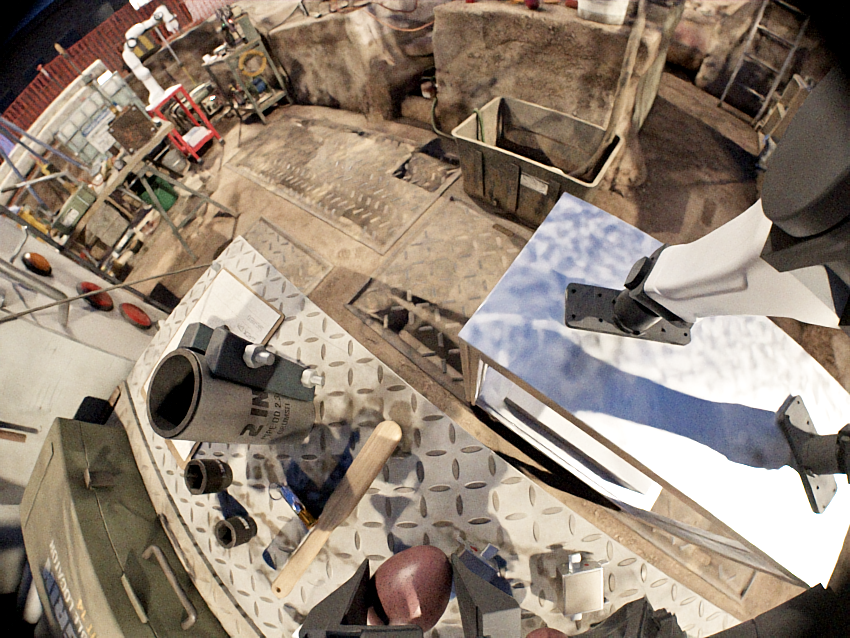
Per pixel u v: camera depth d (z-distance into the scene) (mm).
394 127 2005
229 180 2236
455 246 1438
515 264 425
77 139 1643
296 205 1827
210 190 2216
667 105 1680
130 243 1627
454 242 1449
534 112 1267
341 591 126
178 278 1845
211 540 309
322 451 338
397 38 1719
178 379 226
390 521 292
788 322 897
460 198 1560
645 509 704
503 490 285
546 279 406
